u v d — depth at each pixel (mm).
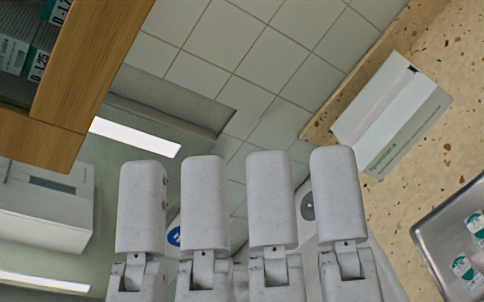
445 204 533
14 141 284
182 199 111
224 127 703
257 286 96
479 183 502
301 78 672
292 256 103
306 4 577
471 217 490
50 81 260
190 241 104
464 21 592
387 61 638
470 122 543
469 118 546
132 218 108
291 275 97
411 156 616
